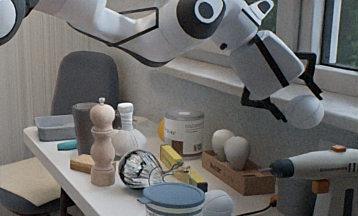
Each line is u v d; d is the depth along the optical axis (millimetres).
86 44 2522
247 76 1030
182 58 1857
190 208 1032
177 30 950
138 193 1293
